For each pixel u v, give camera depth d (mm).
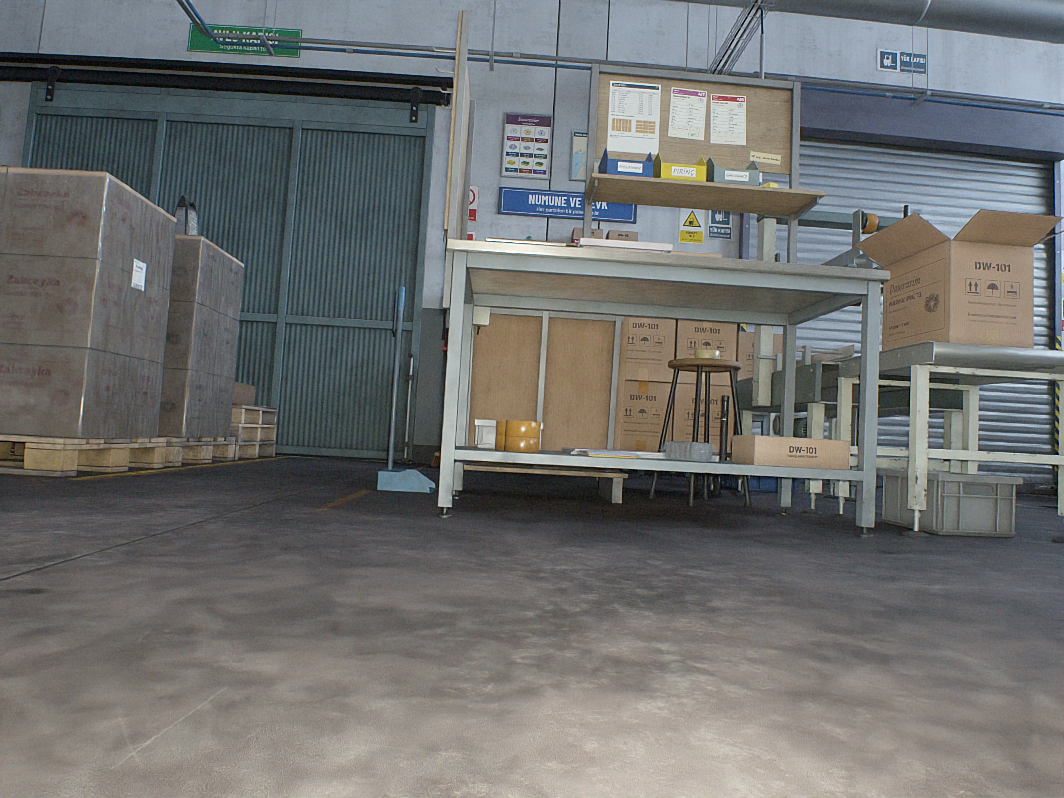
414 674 693
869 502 2049
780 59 5537
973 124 5334
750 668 768
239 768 480
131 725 534
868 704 670
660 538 1797
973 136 5328
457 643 805
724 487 4220
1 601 847
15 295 2585
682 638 876
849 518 2565
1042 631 987
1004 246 2210
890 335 2527
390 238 5208
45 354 2580
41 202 2610
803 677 745
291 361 5122
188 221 3634
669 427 3305
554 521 2042
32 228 2603
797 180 2747
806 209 2619
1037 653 871
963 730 612
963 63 5615
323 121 5205
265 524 1647
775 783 501
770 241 3184
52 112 5112
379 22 5394
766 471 2041
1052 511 3527
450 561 1317
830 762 539
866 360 2076
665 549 1614
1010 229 2143
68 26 5275
